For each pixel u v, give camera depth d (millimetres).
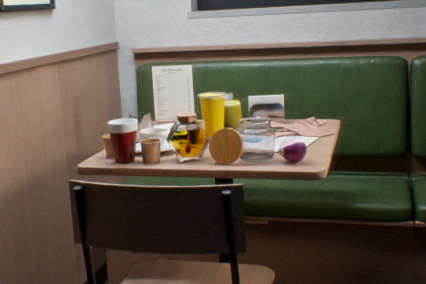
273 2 2832
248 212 2374
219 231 1357
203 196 1347
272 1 2832
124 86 3002
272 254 2413
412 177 2546
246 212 2376
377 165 2706
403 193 2342
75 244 2550
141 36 2934
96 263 2733
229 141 1741
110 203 1405
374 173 2609
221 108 2075
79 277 2581
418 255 2254
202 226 1358
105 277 2808
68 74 2505
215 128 2080
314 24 2699
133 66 2972
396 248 2273
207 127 2087
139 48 2893
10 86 2116
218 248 1363
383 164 2698
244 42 2799
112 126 1797
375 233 2285
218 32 2826
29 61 2208
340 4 2650
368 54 2638
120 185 1387
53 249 2381
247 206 2371
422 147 2581
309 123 2143
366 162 2717
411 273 2273
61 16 2468
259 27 2769
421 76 2562
